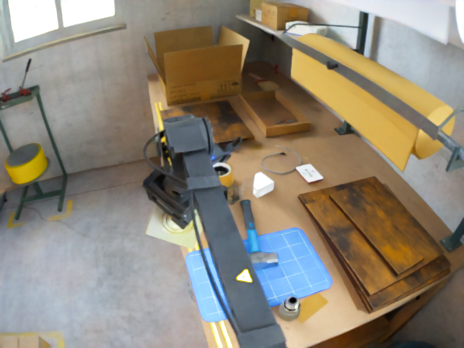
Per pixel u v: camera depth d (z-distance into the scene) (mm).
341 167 1190
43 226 1971
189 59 1467
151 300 1570
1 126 1906
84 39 1808
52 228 1961
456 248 834
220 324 697
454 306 887
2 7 1451
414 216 966
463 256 804
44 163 2020
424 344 878
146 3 1792
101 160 2479
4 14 1508
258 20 1725
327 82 848
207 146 443
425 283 729
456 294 881
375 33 1073
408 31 895
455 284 889
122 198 2223
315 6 1422
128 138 2435
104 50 1916
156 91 1806
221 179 1063
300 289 771
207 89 1639
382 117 656
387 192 998
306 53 876
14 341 1117
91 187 2322
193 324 1464
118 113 2269
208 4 1927
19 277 1597
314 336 662
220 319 707
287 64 1943
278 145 1311
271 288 778
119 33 1873
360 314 699
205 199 352
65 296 1538
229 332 681
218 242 311
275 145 1303
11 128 1994
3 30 1557
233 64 1570
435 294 1002
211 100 1673
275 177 1143
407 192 1066
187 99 1641
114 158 2509
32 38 1741
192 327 1450
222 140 1280
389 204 951
